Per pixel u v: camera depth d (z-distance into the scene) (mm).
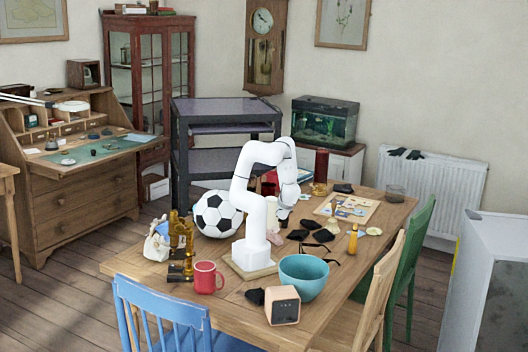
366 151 3975
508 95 3365
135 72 3949
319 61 3980
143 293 1608
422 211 2303
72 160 3077
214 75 4519
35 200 3220
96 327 2801
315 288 1734
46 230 3343
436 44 3510
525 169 3429
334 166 3781
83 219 3609
